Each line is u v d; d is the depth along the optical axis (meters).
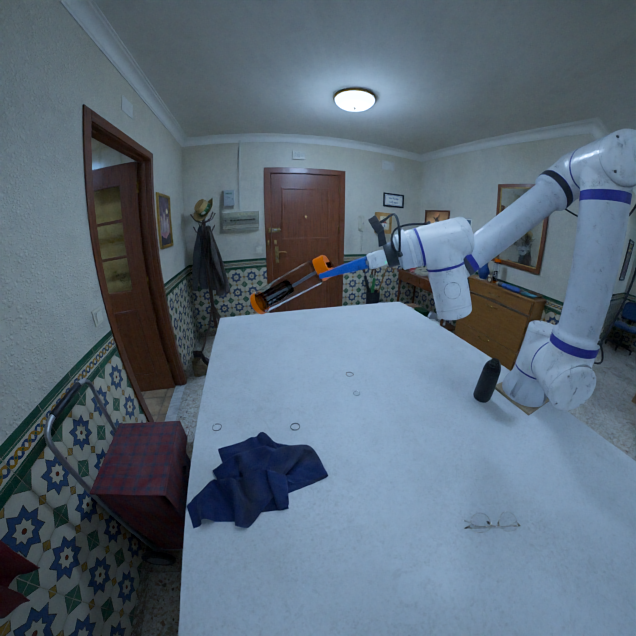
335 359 1.060
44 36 0.288
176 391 2.053
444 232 0.510
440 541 0.353
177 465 0.711
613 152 0.249
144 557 0.655
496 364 0.699
